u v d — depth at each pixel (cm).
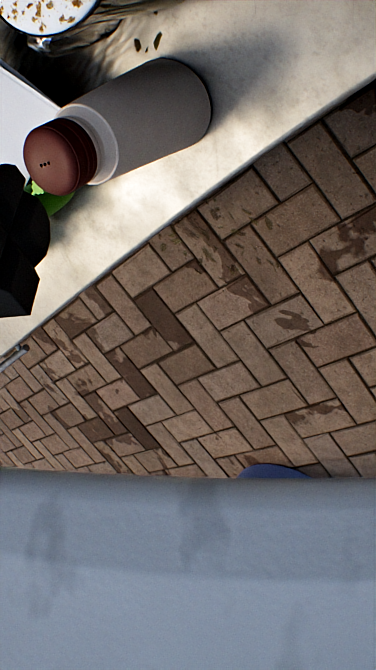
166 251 161.2
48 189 27.4
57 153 25.6
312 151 119.4
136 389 209.8
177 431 211.6
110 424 235.5
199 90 30.9
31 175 27.5
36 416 271.0
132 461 244.5
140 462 241.9
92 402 232.9
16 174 7.9
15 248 8.0
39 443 288.8
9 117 35.9
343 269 133.6
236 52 29.1
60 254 48.1
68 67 35.6
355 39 25.0
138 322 186.5
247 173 131.8
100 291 187.8
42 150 25.9
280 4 25.8
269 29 27.2
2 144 37.7
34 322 56.7
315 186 124.4
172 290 169.1
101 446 251.9
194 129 31.7
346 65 26.3
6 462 335.6
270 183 130.2
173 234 155.8
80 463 275.1
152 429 220.1
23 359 244.4
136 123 27.7
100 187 41.0
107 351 206.2
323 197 125.0
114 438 240.8
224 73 30.4
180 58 31.1
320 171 121.3
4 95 34.8
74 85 36.4
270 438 185.0
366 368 146.5
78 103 26.8
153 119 28.6
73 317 204.8
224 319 164.6
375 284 130.5
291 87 28.8
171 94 29.5
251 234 142.0
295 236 135.2
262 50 28.2
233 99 31.1
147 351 193.0
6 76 33.7
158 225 40.2
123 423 229.5
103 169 28.1
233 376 176.9
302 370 159.7
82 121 26.5
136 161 29.2
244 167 33.8
